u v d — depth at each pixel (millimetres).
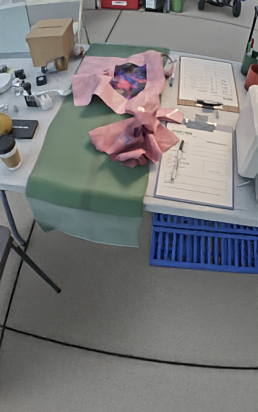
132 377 1224
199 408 1144
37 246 1529
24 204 1650
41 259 1494
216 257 1462
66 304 1385
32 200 853
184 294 1416
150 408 1150
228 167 870
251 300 1396
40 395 1161
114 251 1522
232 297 1406
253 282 1441
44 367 1232
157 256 1465
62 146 906
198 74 1089
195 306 1387
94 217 863
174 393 1185
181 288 1431
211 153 895
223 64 1131
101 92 938
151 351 1284
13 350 1262
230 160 883
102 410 1142
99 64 1082
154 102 966
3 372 1202
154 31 2577
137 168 866
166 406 1154
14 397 1142
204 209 804
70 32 1078
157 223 1550
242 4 3117
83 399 1165
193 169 864
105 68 1069
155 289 1428
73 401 1158
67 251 1518
